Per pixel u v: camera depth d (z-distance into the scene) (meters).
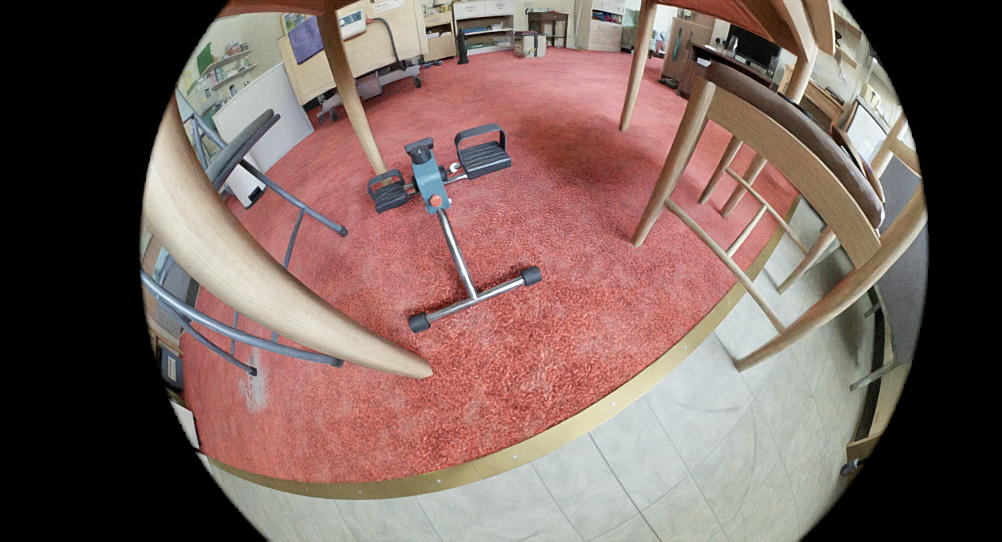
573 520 0.231
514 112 1.084
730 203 0.624
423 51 1.146
